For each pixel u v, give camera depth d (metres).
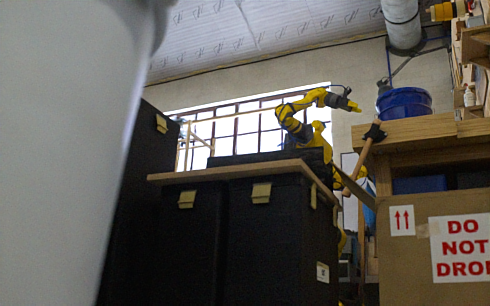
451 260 1.059
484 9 1.858
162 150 1.374
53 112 0.312
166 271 1.125
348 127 4.607
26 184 0.288
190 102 5.773
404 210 1.159
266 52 5.439
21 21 0.303
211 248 1.090
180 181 1.191
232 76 5.607
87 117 0.341
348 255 3.204
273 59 5.406
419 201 1.151
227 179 1.151
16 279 0.273
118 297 1.102
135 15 0.408
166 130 1.380
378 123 1.678
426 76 4.407
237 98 5.436
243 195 1.105
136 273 1.182
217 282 1.060
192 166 5.485
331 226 1.288
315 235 1.115
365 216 1.815
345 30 4.948
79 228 0.329
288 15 4.926
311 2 4.730
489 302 0.984
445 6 2.371
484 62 1.958
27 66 0.300
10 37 0.296
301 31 5.077
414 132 1.657
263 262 1.014
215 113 5.594
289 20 4.981
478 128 1.637
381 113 2.220
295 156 1.321
